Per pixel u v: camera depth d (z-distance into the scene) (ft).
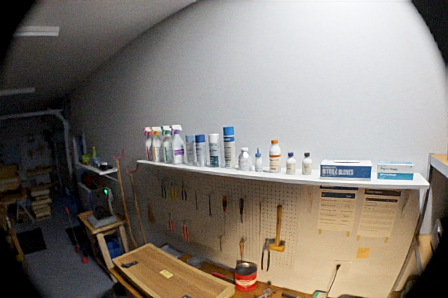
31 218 11.159
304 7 3.055
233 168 4.053
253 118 4.042
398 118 2.427
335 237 3.249
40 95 10.566
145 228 7.199
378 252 2.697
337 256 3.220
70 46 5.421
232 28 4.031
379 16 2.257
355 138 2.938
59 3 2.890
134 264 4.598
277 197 3.829
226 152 4.032
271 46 3.600
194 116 4.952
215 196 4.747
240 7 3.831
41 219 11.932
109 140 8.114
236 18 3.935
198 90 4.787
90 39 5.440
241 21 3.878
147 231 7.146
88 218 7.313
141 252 5.234
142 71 6.105
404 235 2.382
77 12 3.615
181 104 5.172
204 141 4.363
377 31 2.365
